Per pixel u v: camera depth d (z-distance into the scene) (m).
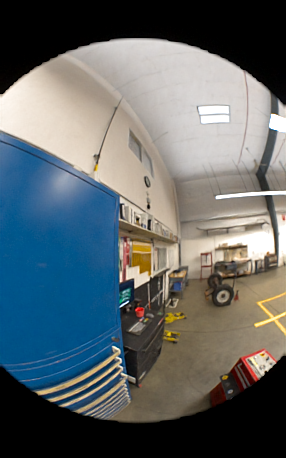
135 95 2.082
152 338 0.759
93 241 0.377
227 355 0.520
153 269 2.660
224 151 3.949
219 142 3.539
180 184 7.497
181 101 2.100
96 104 1.135
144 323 0.917
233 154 3.867
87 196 0.367
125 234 1.780
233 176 5.420
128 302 1.123
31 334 0.102
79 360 0.171
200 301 2.952
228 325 1.286
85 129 1.049
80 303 0.281
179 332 1.628
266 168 2.802
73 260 0.296
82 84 0.631
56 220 0.260
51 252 0.237
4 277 0.104
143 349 0.590
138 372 0.445
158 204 3.543
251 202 4.649
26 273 0.162
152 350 0.736
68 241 0.290
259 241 4.037
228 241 5.247
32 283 0.170
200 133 3.447
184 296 3.655
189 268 6.230
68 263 0.279
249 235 4.508
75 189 0.321
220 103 1.465
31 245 0.188
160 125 3.503
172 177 6.545
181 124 3.254
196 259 6.116
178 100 2.089
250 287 2.553
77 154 1.003
